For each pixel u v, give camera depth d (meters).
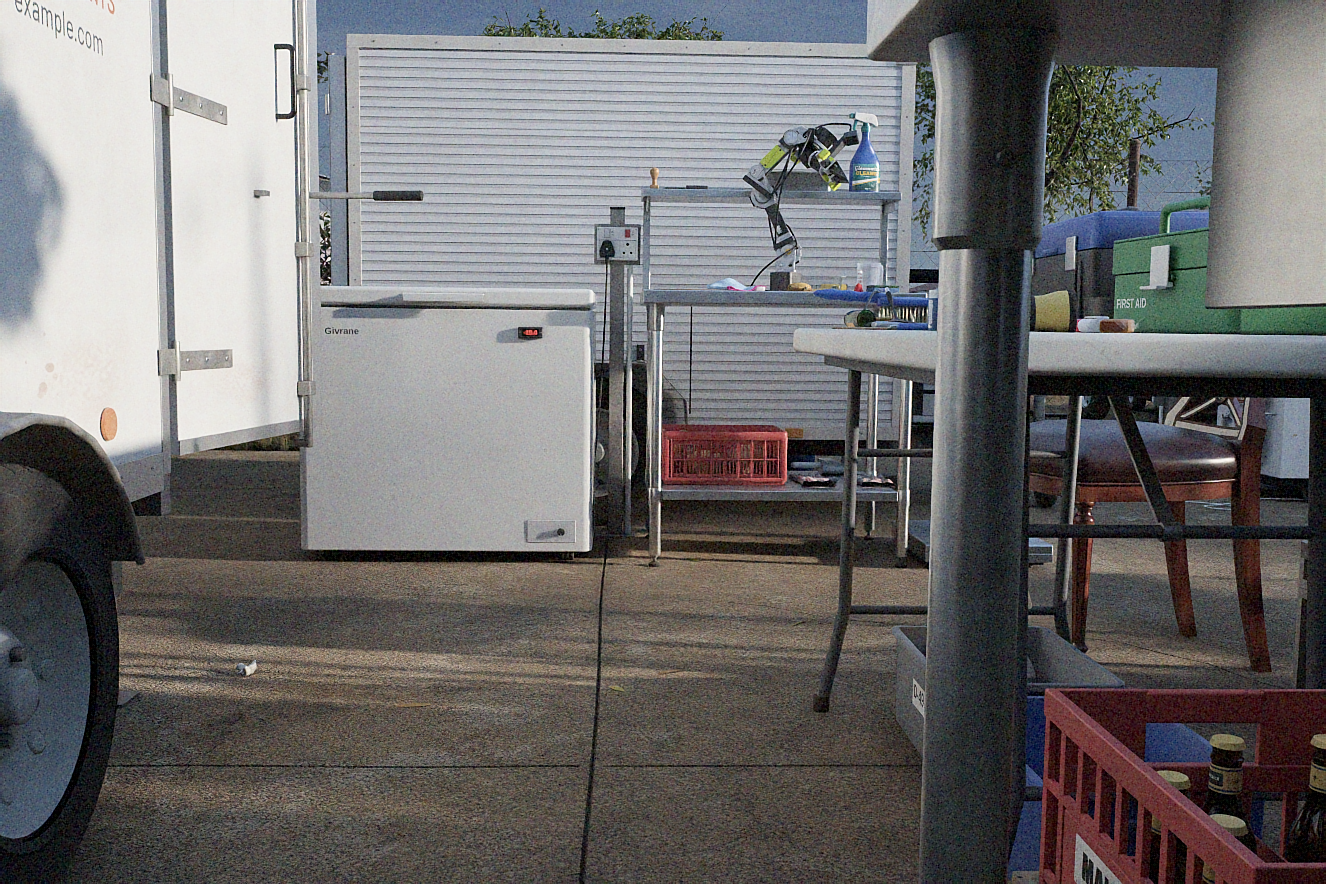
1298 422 5.536
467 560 3.978
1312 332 1.395
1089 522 2.625
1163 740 1.856
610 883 1.689
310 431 3.143
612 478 4.454
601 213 4.733
